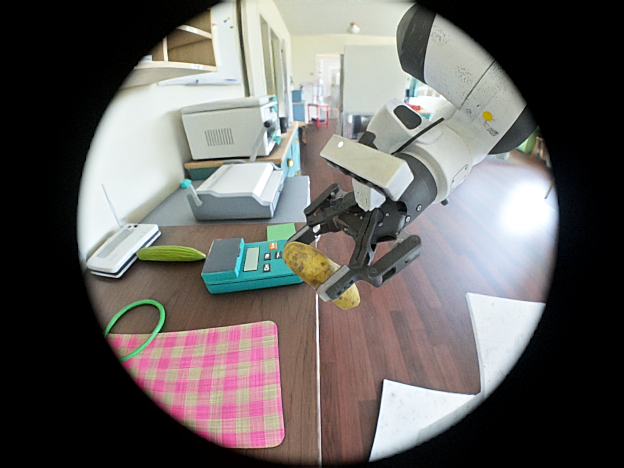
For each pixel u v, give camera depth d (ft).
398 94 8.766
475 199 7.507
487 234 5.699
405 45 0.621
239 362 0.972
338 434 2.325
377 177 0.522
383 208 0.729
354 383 2.864
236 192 2.117
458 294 4.074
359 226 0.720
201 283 1.406
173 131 2.921
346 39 18.654
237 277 1.299
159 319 1.160
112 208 1.727
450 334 3.388
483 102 0.556
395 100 0.710
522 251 5.013
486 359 0.971
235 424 0.744
